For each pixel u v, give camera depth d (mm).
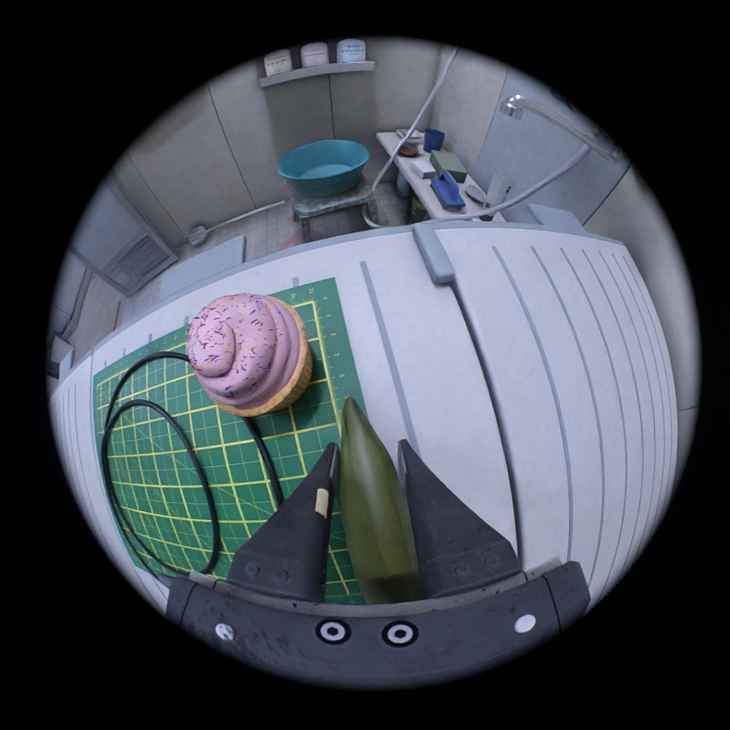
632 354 150
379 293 153
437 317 150
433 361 143
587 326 154
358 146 539
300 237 838
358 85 404
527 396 138
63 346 554
